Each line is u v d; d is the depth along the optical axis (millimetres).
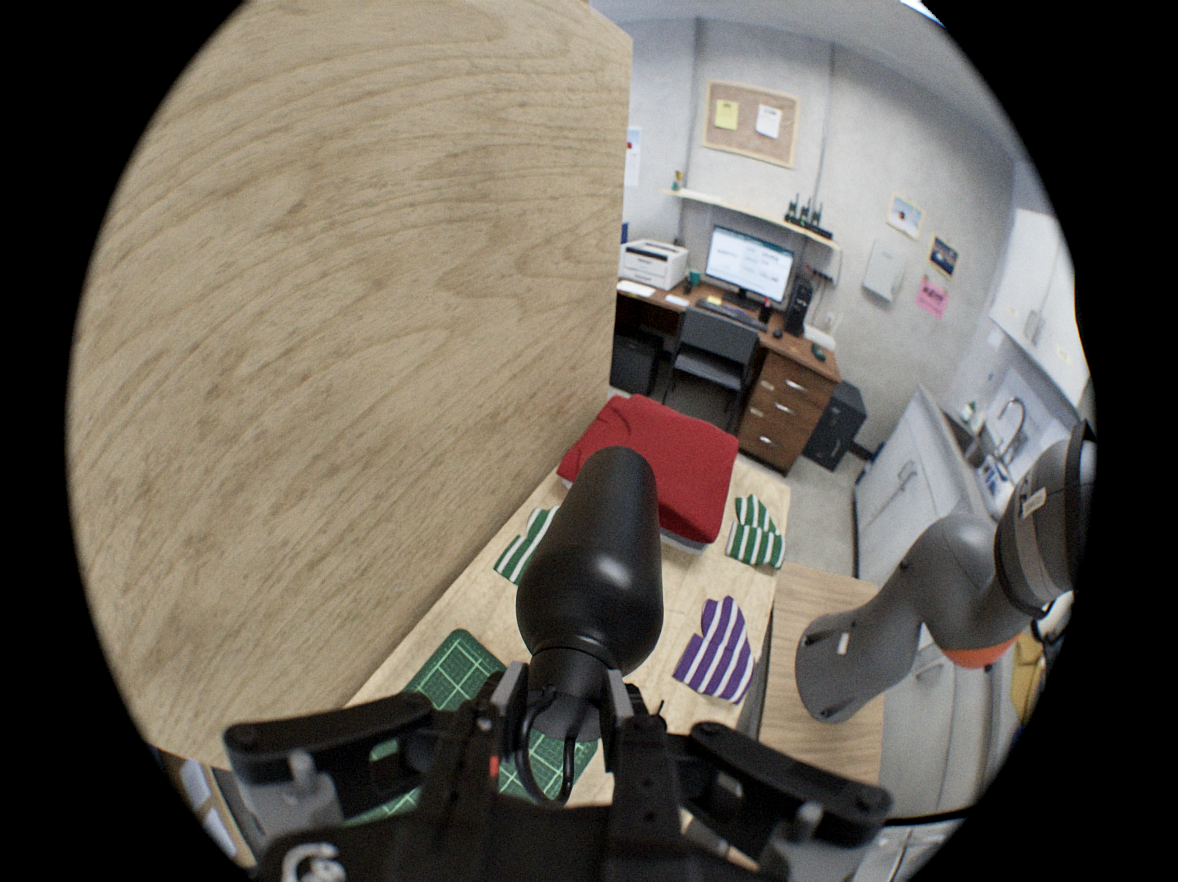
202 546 129
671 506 542
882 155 796
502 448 544
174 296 72
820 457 1792
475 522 548
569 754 103
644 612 143
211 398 128
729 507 644
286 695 225
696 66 1134
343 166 158
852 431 1550
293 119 95
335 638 310
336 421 256
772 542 553
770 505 645
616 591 142
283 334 178
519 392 527
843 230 1249
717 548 575
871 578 1008
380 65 123
